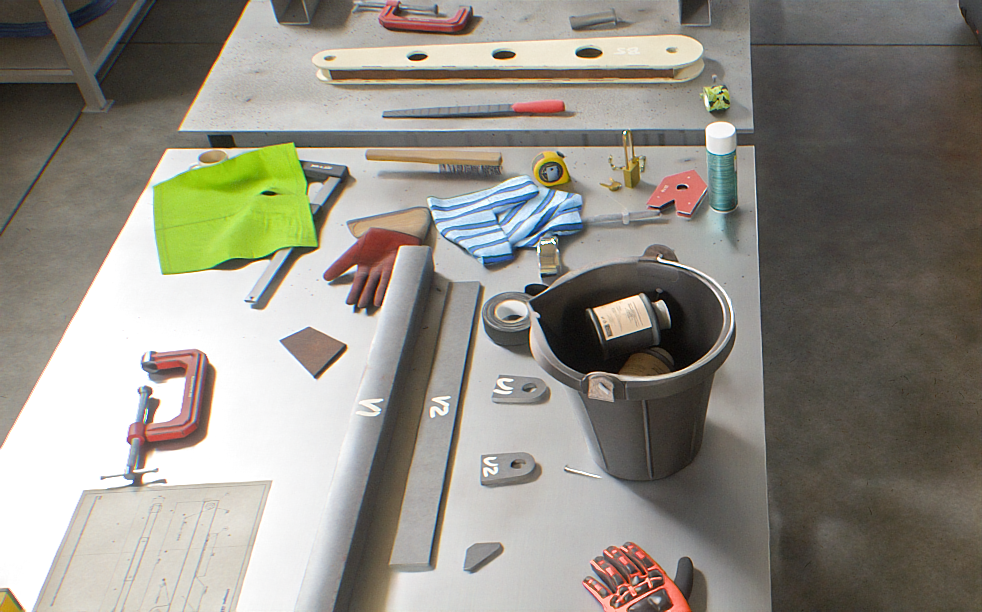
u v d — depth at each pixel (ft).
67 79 14.019
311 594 5.996
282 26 10.159
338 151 8.953
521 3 10.623
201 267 7.961
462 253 8.202
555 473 6.882
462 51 9.724
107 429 6.953
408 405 7.196
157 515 6.538
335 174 8.631
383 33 10.157
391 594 6.259
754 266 8.253
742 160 9.118
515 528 6.596
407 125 9.231
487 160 8.735
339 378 7.325
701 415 6.733
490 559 6.443
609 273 6.753
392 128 9.193
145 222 8.271
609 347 6.605
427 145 9.441
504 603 6.254
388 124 9.228
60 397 7.108
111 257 8.001
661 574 6.299
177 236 8.171
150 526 6.485
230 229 8.106
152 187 8.491
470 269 8.089
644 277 6.811
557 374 6.161
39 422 6.965
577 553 6.498
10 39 14.429
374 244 8.001
